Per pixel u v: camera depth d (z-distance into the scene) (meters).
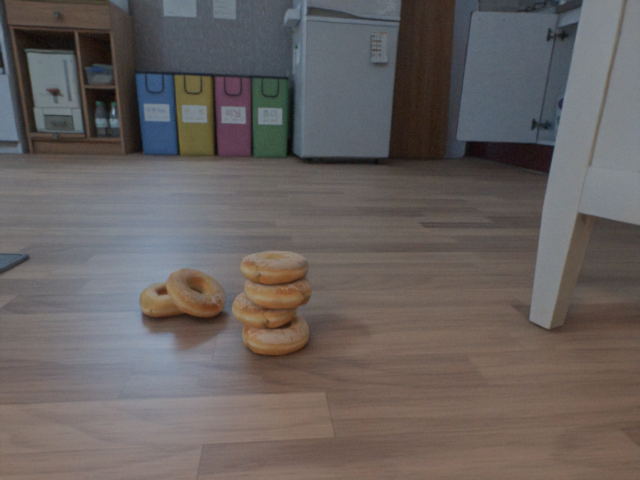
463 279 0.796
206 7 2.792
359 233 1.079
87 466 0.357
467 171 2.382
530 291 0.751
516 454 0.385
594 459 0.383
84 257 0.846
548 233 0.587
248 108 2.676
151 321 0.602
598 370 0.519
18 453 0.368
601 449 0.394
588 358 0.545
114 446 0.379
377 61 2.349
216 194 1.512
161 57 2.851
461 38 2.957
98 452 0.372
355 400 0.451
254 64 2.924
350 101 2.411
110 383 0.465
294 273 0.521
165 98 2.607
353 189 1.701
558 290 0.586
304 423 0.415
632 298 0.736
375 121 2.469
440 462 0.374
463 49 2.975
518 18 2.190
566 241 0.565
